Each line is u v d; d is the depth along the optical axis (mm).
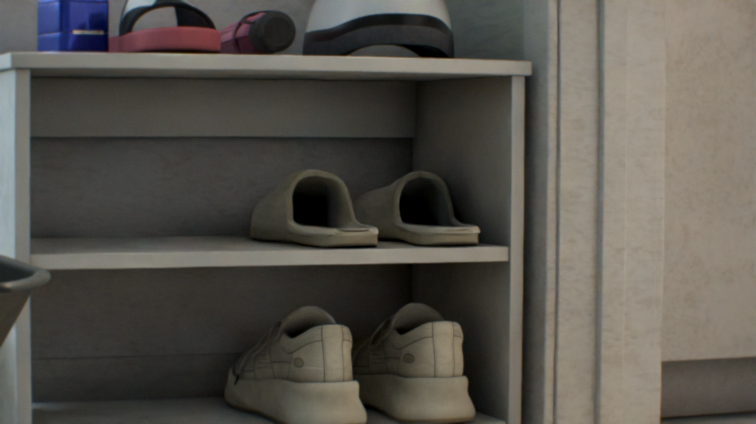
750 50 2403
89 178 2245
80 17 2024
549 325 2082
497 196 2124
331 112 2317
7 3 2198
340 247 2046
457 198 2235
